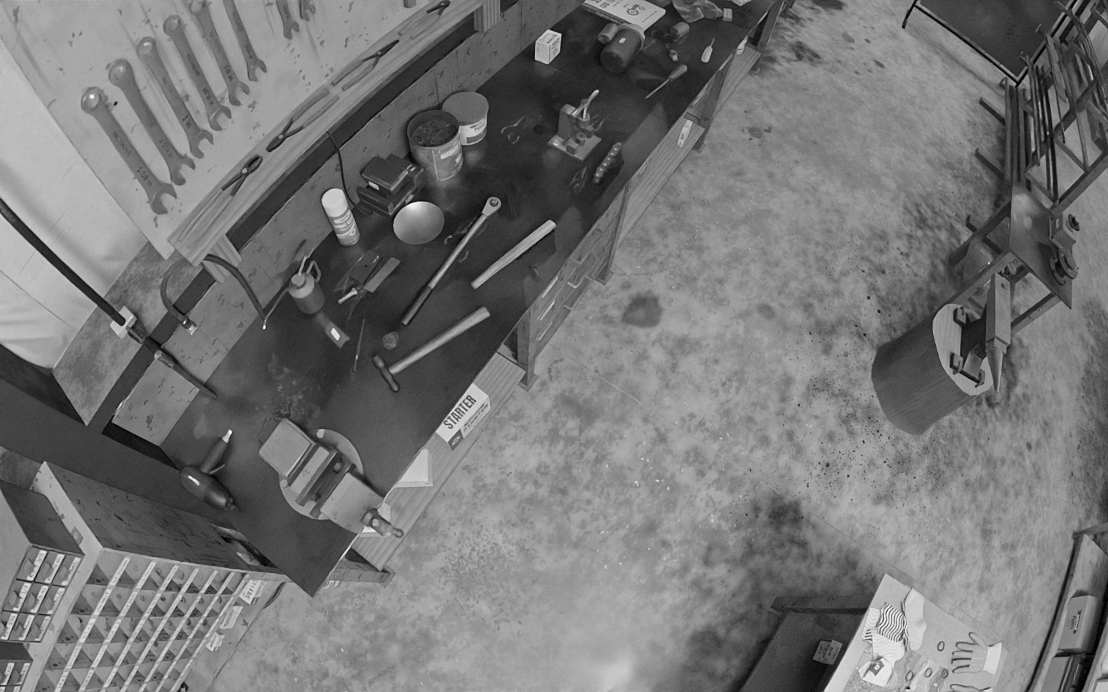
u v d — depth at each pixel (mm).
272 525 1357
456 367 1540
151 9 677
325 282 1616
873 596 1384
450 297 1614
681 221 2825
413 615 2107
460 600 2142
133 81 740
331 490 1205
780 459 2404
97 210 1042
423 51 1556
